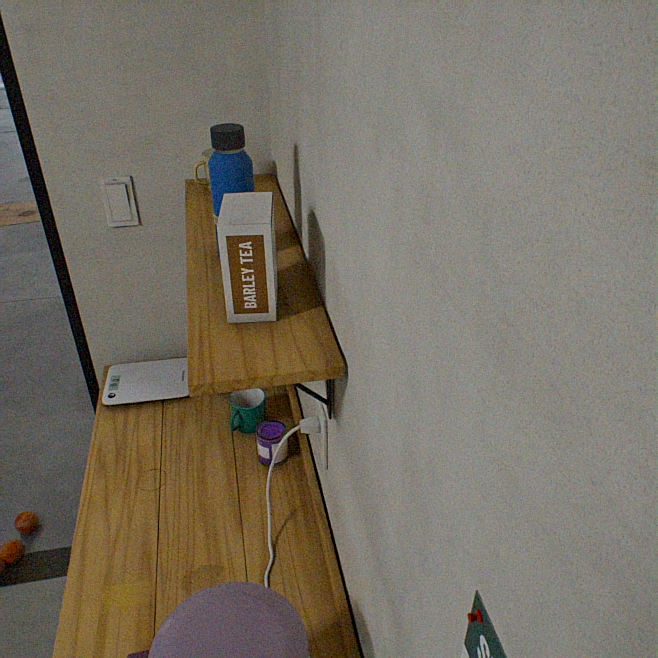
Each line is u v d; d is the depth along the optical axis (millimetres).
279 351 826
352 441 835
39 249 4180
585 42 240
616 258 236
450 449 448
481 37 327
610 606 267
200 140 1408
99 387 1705
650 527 234
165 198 1463
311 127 876
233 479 1291
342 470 948
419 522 552
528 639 353
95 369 1672
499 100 315
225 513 1217
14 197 4991
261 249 826
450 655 505
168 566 1116
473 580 432
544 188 282
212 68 1333
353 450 836
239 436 1400
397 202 508
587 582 283
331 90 714
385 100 509
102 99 1323
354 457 834
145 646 992
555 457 299
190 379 776
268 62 1311
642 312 225
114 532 1180
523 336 318
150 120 1364
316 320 890
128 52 1285
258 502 1239
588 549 279
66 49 1260
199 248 1092
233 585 839
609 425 253
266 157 1459
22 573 2078
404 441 571
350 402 818
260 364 801
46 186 1395
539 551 327
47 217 1432
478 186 351
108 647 991
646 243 219
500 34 306
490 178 335
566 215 267
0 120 6999
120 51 1281
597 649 281
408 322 516
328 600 1058
